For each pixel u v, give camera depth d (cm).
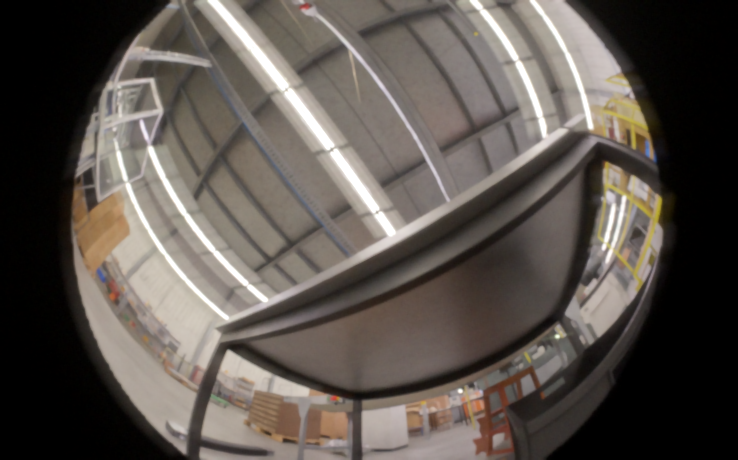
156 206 539.7
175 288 511.7
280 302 31.4
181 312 482.1
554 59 242.0
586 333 31.8
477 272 28.3
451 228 24.0
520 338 51.4
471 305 32.9
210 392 22.1
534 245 26.2
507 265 28.0
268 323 32.3
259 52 207.9
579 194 20.7
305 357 45.0
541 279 31.7
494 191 21.4
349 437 95.2
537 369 101.1
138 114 54.0
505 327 41.6
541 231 24.7
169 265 530.7
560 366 76.3
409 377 57.1
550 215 23.1
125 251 276.3
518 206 18.7
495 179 21.3
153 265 431.4
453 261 20.6
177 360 308.1
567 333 33.5
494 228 19.2
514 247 26.1
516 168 19.8
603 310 76.7
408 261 24.8
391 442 124.6
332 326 34.8
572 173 14.6
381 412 182.2
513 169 20.0
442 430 236.4
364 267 26.9
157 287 411.2
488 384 135.8
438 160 148.3
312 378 58.6
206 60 180.0
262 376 656.5
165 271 492.3
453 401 413.3
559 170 16.3
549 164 18.6
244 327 36.9
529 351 132.8
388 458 77.2
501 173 21.3
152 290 374.7
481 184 22.6
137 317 207.6
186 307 522.6
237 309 807.9
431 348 42.1
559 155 17.8
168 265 524.5
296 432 132.8
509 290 31.9
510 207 19.6
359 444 42.5
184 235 689.5
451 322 35.6
